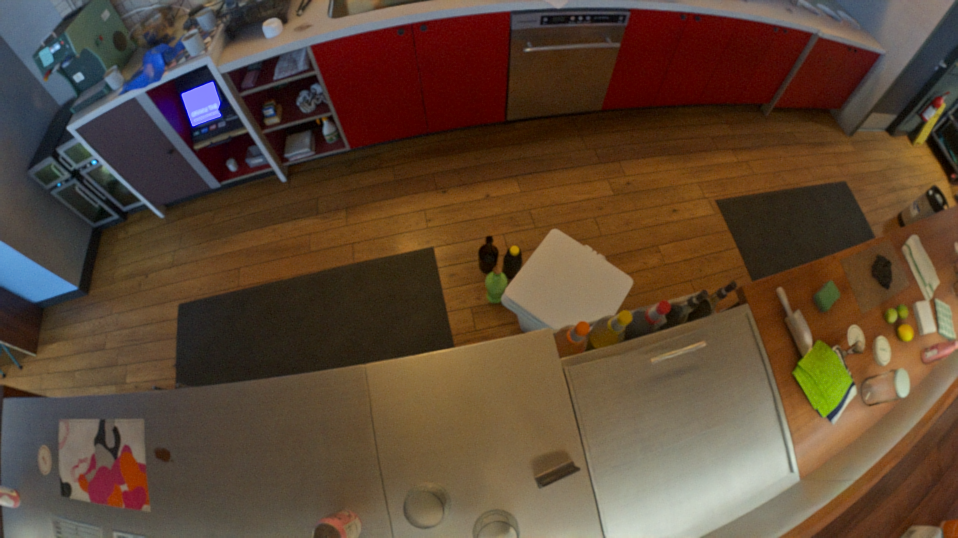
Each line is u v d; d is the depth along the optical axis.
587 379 0.837
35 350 1.615
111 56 1.232
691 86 2.045
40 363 1.596
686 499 0.708
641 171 2.084
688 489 0.718
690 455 0.752
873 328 0.844
